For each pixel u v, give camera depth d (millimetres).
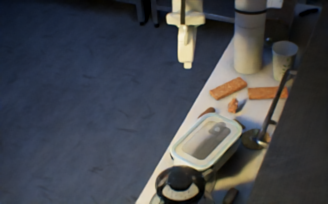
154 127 2756
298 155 1200
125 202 2381
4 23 3692
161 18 3603
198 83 3019
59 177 2526
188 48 1193
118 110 2881
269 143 1236
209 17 3274
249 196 1118
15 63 3299
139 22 3582
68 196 2431
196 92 2957
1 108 2962
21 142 2734
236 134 1313
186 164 1247
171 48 3313
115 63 3227
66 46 3411
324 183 1132
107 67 3200
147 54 3279
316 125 1272
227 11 3273
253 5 1466
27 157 2646
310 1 3049
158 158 2580
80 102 2957
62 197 2428
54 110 2918
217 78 1625
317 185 1129
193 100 2905
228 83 1579
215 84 1602
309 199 1101
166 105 2887
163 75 3100
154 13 3438
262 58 1690
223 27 3463
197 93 2950
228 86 1568
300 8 1913
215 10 3292
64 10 3778
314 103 1335
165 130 2732
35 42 3473
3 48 3442
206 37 3384
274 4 1714
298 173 1158
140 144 2664
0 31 3611
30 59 3323
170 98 2931
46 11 3784
